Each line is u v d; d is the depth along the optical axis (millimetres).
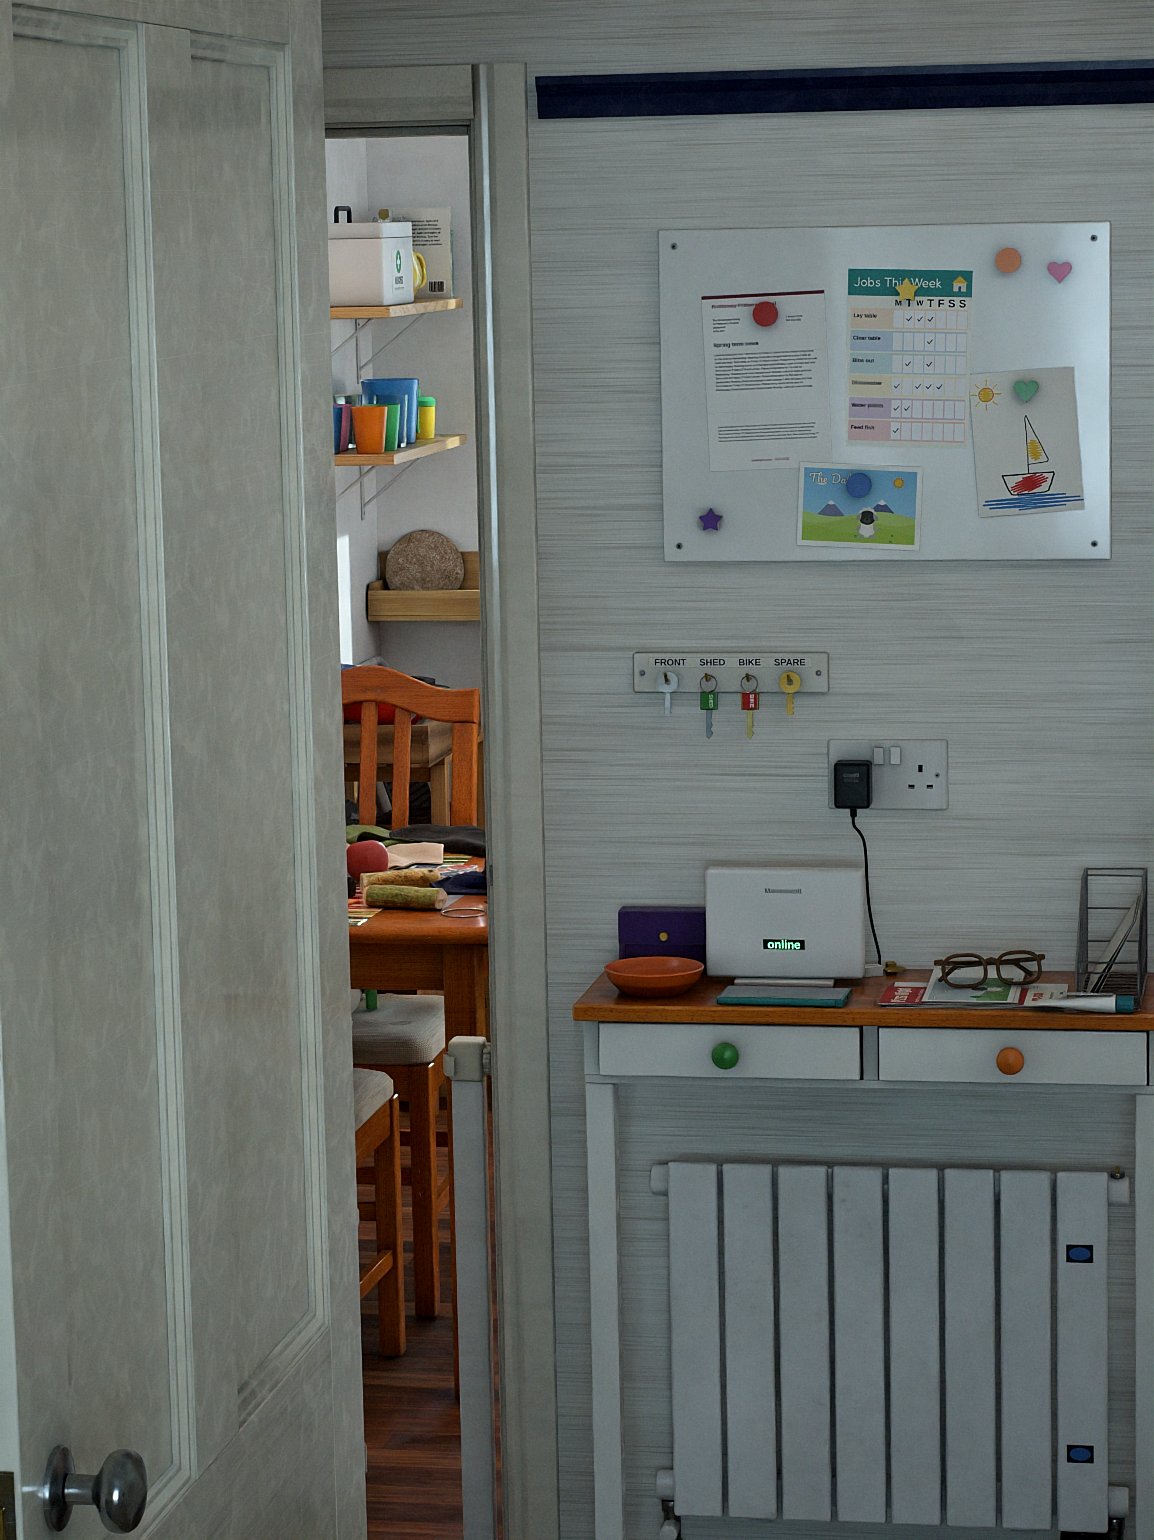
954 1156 4775
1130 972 4696
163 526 2579
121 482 2527
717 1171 4749
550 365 4723
